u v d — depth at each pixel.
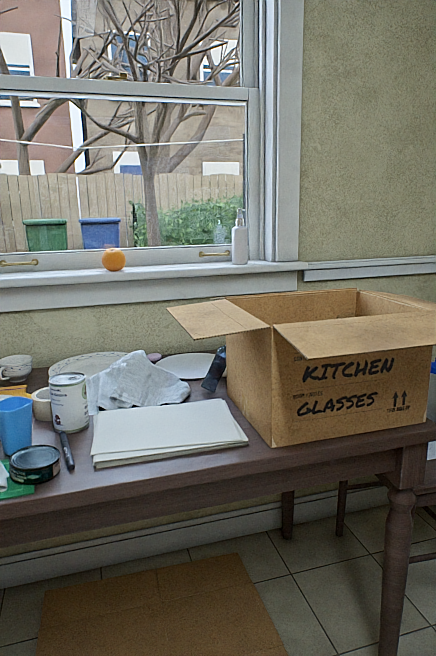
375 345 0.770
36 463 0.810
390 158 1.593
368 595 1.489
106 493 0.799
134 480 0.811
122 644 1.320
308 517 1.837
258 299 1.138
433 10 1.514
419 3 1.495
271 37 1.406
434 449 1.472
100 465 0.855
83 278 1.346
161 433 0.950
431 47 1.541
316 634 1.357
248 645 1.310
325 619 1.406
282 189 1.492
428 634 1.351
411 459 1.002
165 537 1.673
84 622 1.393
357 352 0.743
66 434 0.956
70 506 0.785
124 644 1.320
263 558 1.654
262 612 1.425
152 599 1.470
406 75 1.540
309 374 0.893
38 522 0.818
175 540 1.688
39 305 1.366
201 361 1.408
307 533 1.776
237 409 1.087
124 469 0.845
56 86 1.336
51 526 0.827
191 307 1.056
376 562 1.626
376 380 0.942
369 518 1.855
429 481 1.304
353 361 0.915
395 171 1.610
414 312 0.924
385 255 1.677
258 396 0.950
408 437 0.962
